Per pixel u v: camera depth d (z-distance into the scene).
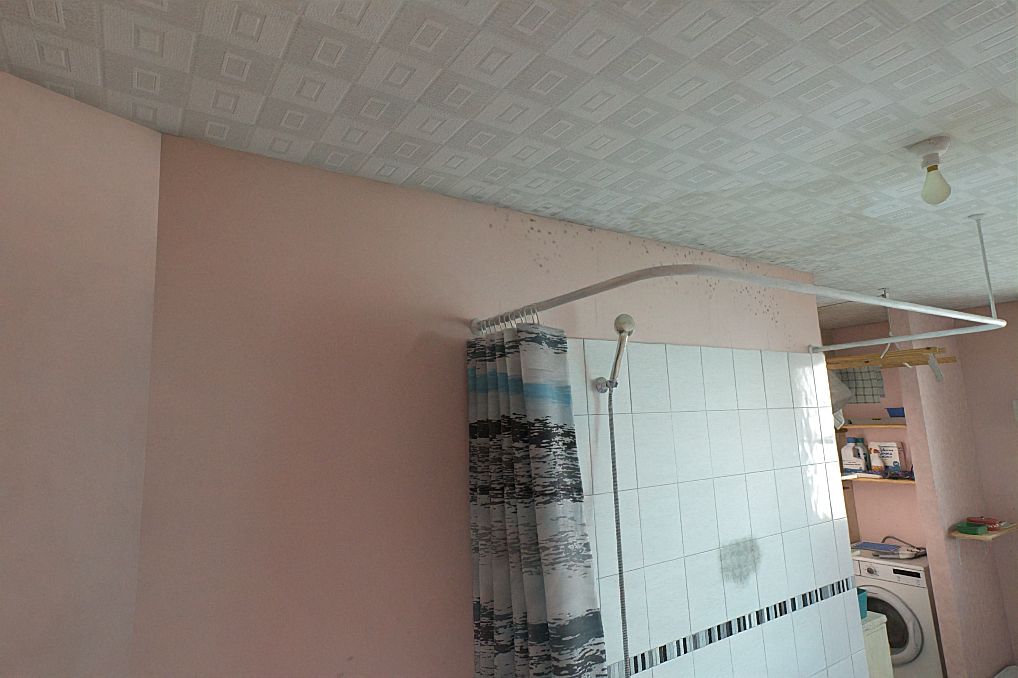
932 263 2.753
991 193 1.880
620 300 2.037
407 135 1.328
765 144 1.455
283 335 1.362
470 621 1.527
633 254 2.112
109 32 0.967
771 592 2.258
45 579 1.024
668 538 1.982
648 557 1.915
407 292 1.564
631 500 1.911
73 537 1.063
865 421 4.325
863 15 1.004
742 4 0.960
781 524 2.365
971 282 3.221
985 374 3.980
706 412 2.203
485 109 1.233
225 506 1.243
